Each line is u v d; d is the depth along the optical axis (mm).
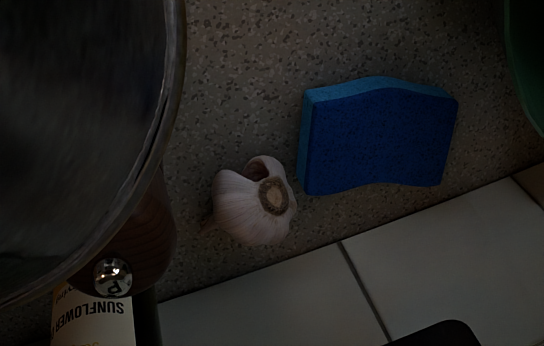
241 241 353
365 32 353
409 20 355
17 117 51
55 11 53
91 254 98
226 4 325
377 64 367
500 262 373
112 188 89
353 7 343
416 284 379
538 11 365
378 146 367
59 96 58
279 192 356
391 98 351
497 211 413
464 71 385
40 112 55
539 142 436
